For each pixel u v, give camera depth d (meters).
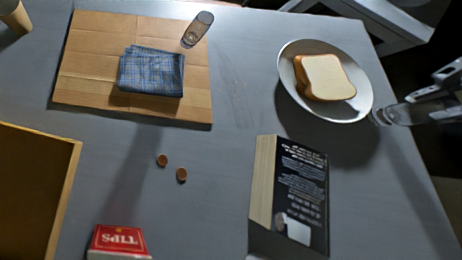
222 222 0.318
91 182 0.345
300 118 0.378
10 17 0.394
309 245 0.269
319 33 0.451
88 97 0.401
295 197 0.289
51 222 0.320
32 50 0.454
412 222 0.311
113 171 0.351
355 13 0.520
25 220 0.322
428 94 0.304
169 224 0.319
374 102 0.386
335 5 0.542
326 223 0.279
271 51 0.436
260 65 0.424
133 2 0.501
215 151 0.359
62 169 0.351
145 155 0.360
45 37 0.467
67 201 0.329
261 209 0.299
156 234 0.314
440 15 0.480
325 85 0.369
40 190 0.339
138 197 0.334
